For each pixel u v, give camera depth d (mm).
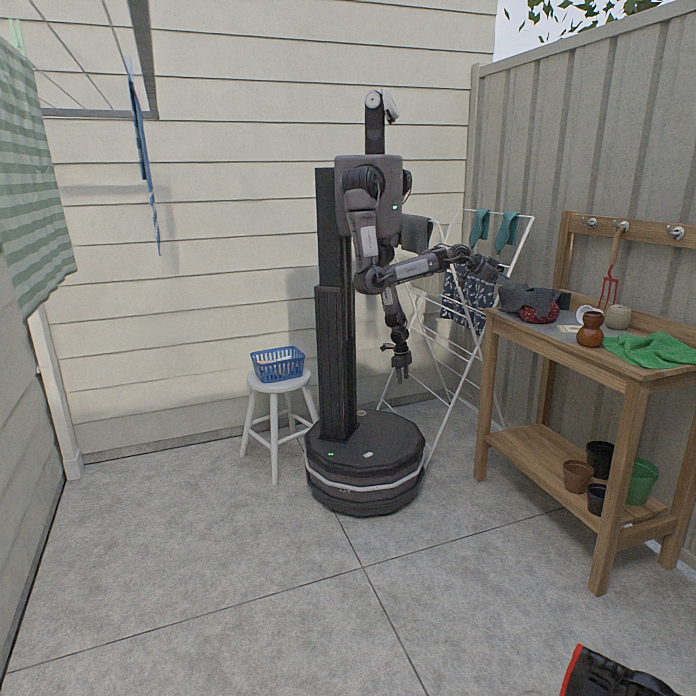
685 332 1519
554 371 2140
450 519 1964
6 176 700
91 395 2292
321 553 1800
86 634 1498
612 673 973
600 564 1558
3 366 1717
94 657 1426
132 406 2370
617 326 1659
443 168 2547
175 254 2224
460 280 1737
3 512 1539
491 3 2359
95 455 2388
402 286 2674
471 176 2545
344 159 1593
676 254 1591
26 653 1442
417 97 2383
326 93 2232
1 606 1430
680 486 1606
